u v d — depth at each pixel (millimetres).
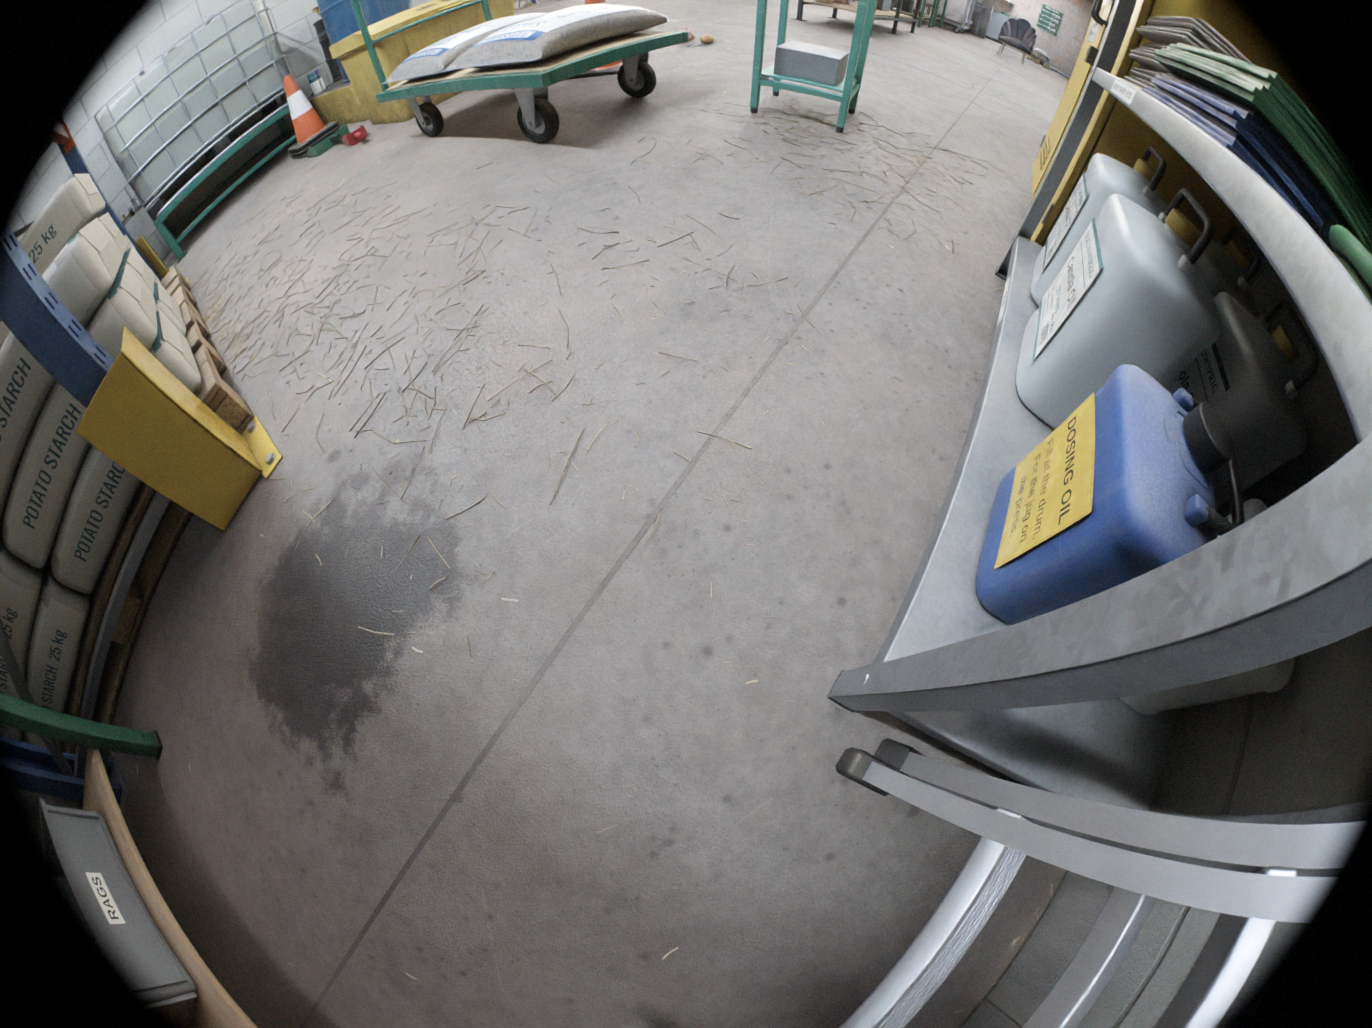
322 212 1033
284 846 371
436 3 982
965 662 240
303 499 598
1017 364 552
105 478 343
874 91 1373
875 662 421
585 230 837
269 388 704
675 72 1377
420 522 584
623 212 863
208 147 948
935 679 267
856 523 584
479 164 1026
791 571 560
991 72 2301
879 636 526
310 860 371
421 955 335
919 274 795
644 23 894
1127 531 221
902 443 633
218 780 391
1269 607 51
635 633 531
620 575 558
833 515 589
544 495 600
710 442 630
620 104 1187
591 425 642
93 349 216
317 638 511
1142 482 213
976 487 473
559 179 943
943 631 410
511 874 406
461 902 382
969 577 431
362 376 697
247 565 549
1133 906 80
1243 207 67
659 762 471
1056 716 365
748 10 2587
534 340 710
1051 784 335
